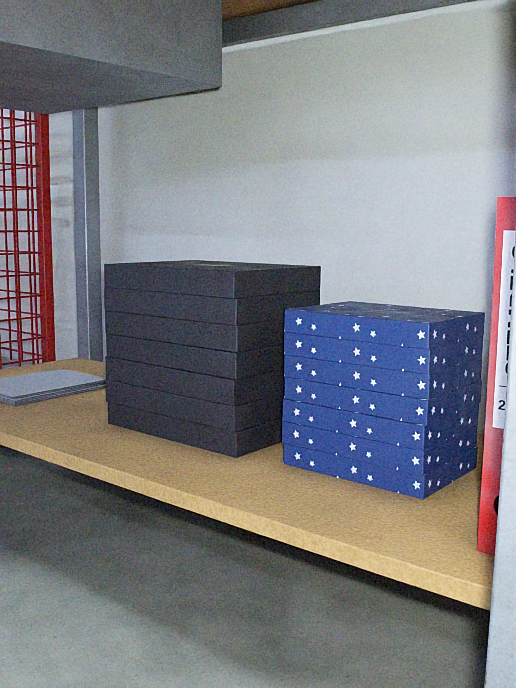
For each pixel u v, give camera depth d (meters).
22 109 1.398
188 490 0.826
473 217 1.142
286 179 1.359
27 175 1.760
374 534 0.710
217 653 0.894
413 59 1.173
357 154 1.259
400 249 1.229
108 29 0.991
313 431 0.884
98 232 1.613
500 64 1.087
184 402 0.989
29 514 1.322
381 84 1.215
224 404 0.944
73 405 1.211
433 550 0.675
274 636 0.934
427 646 0.910
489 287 1.139
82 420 1.118
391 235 1.237
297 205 1.351
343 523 0.737
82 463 0.935
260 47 1.361
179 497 0.827
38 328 1.912
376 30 1.208
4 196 1.829
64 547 1.188
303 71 1.308
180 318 0.977
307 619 0.975
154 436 1.037
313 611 0.996
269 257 1.406
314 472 0.890
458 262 1.167
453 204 1.161
